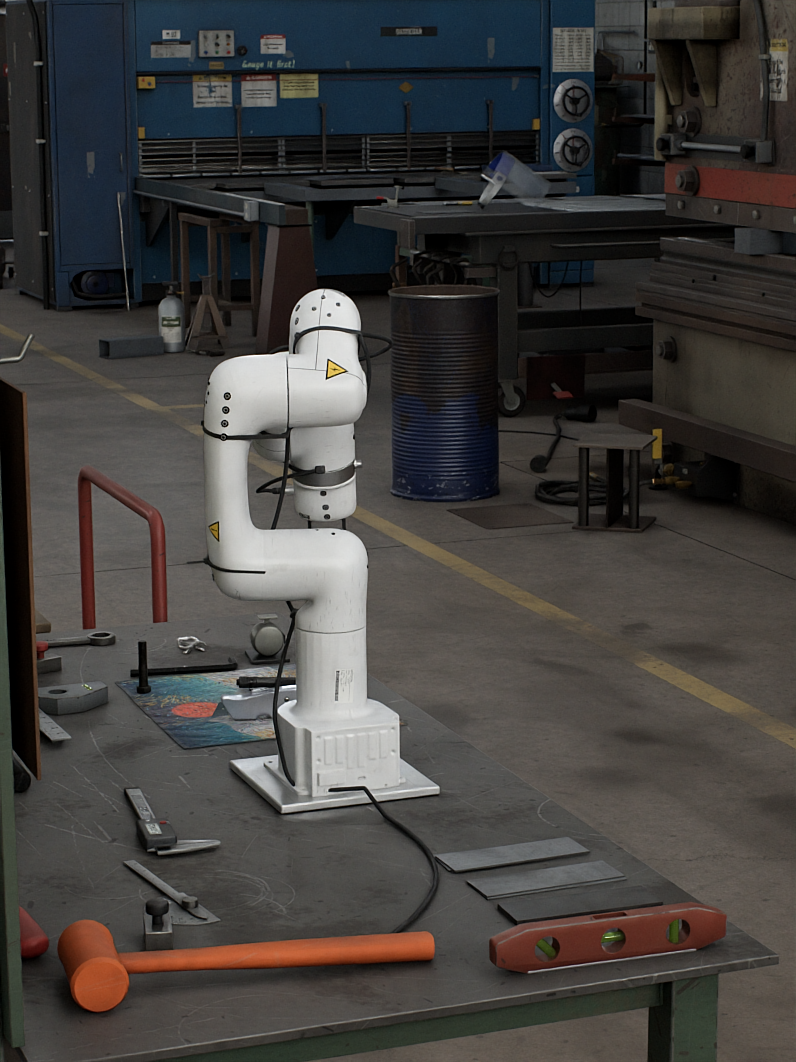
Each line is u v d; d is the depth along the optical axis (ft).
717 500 30.616
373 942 7.327
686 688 21.799
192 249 53.735
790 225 28.845
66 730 9.904
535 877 8.094
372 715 9.050
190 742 9.709
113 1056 6.714
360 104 54.433
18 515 6.503
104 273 53.139
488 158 56.030
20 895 7.989
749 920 16.062
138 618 24.626
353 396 8.717
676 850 17.465
